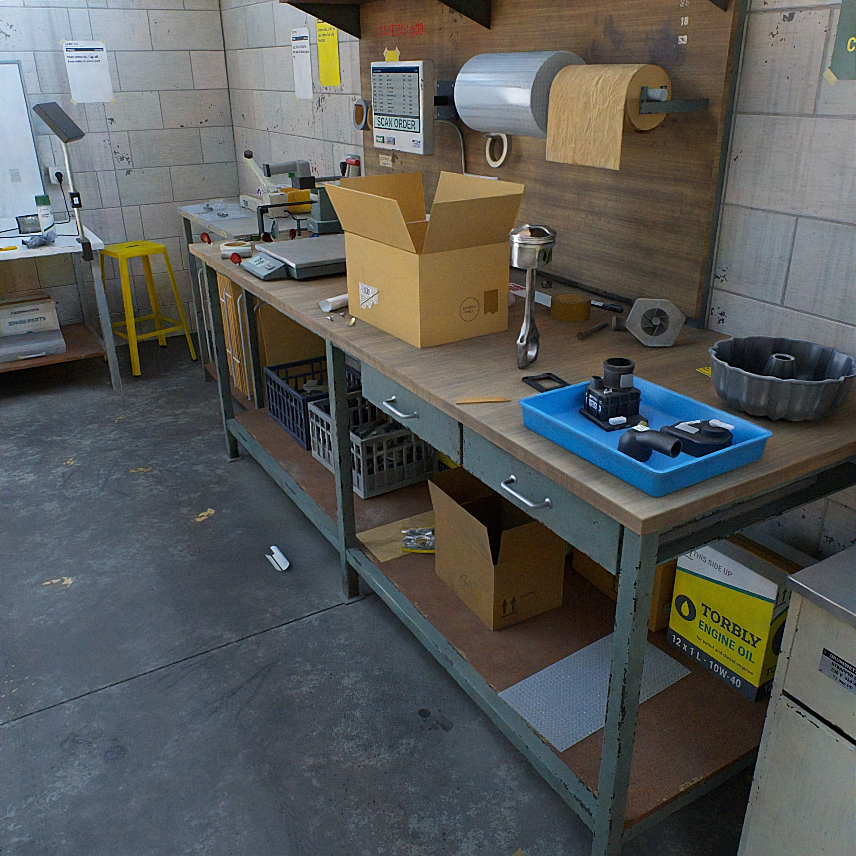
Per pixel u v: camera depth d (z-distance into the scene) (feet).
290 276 8.405
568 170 7.373
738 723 5.759
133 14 13.984
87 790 6.060
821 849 4.299
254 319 11.046
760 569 5.677
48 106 12.077
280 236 10.403
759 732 5.679
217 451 11.393
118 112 14.395
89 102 14.094
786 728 4.321
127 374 14.326
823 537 6.079
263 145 14.311
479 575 6.724
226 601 8.184
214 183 15.678
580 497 4.226
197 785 6.088
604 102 5.747
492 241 6.191
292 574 8.603
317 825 5.752
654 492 4.006
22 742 6.503
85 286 15.132
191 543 9.194
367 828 5.723
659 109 5.699
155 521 9.653
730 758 5.471
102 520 9.692
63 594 8.333
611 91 5.678
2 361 13.000
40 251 12.161
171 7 14.243
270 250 8.633
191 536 9.331
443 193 7.061
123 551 9.061
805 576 4.070
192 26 14.519
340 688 7.016
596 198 7.140
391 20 9.416
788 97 5.533
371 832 5.693
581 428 4.775
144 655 7.447
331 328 6.715
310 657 7.390
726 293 6.355
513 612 6.767
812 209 5.564
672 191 6.385
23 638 7.696
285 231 10.820
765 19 5.551
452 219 5.817
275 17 12.632
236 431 10.537
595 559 4.423
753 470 4.283
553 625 6.792
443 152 9.090
